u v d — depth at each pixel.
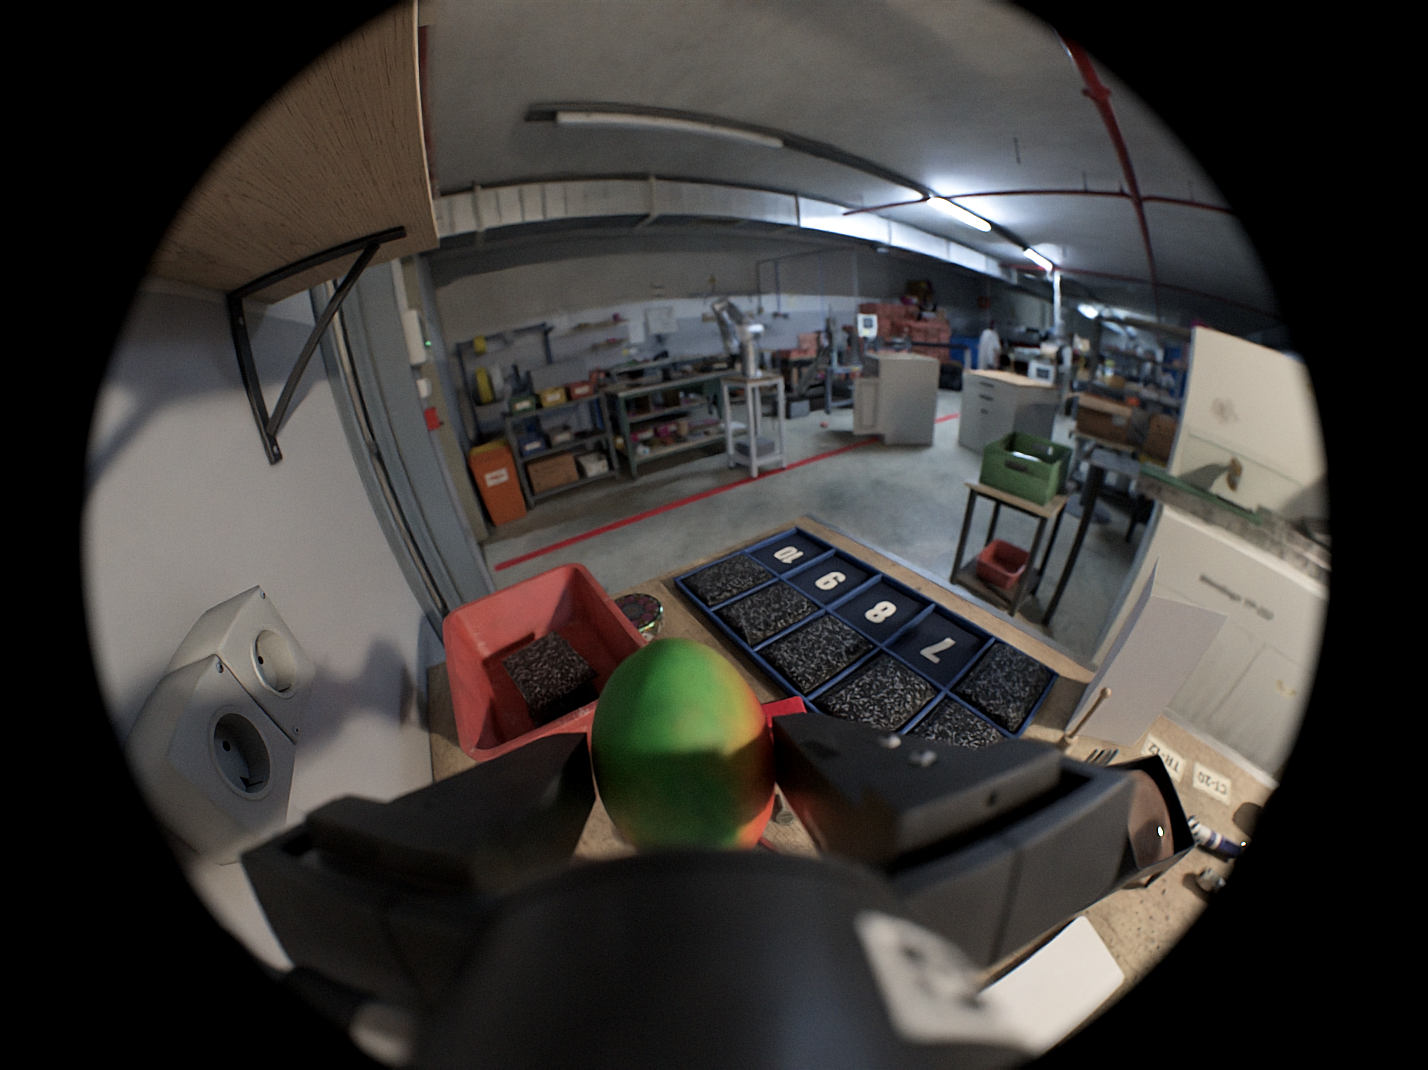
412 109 0.098
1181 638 0.216
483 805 0.065
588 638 0.591
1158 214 1.401
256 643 0.149
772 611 0.573
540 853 0.064
